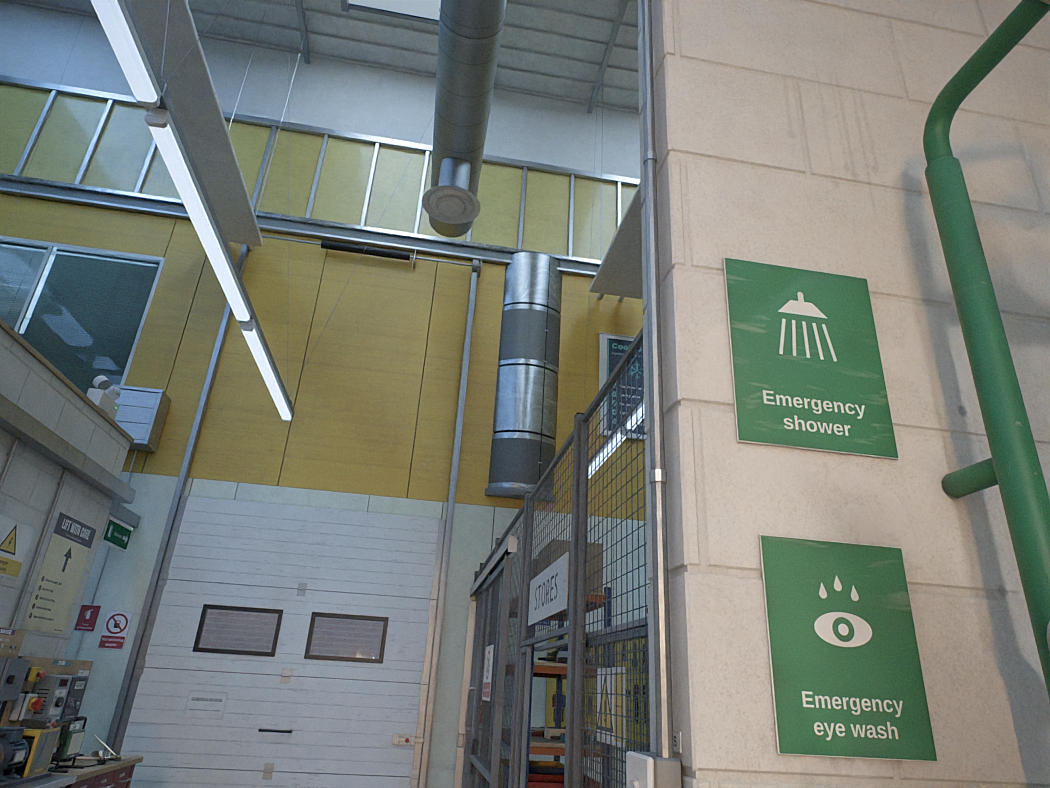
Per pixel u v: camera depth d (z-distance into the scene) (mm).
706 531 867
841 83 1259
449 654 5995
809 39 1294
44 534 4110
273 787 5336
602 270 7121
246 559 5964
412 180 8002
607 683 1990
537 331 7289
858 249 1102
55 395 4088
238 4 7906
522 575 3470
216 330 6827
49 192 7082
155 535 5976
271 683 5617
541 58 8357
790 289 1037
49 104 7524
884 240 1119
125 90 7829
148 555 5903
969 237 966
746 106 1190
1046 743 830
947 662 850
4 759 3046
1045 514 803
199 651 5615
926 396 1008
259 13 8050
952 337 1061
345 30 8197
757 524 881
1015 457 836
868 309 1047
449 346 7193
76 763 3915
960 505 943
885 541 902
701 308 1001
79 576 4634
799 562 863
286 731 5448
